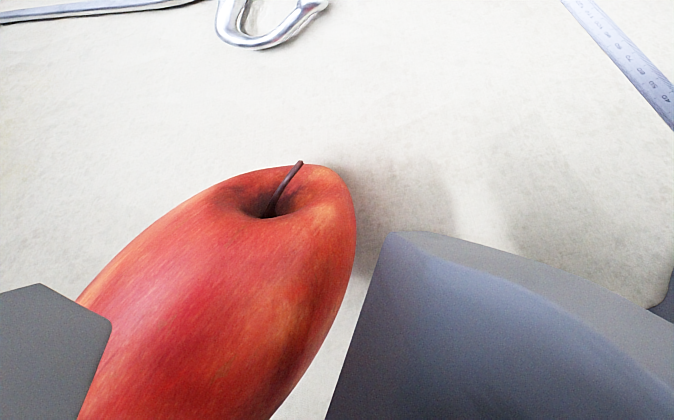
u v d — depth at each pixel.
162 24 0.166
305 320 0.062
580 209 0.106
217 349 0.053
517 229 0.105
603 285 0.096
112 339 0.051
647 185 0.108
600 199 0.107
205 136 0.131
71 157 0.132
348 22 0.156
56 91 0.150
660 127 0.118
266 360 0.055
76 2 0.166
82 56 0.160
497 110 0.127
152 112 0.139
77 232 0.116
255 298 0.059
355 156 0.122
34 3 0.183
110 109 0.142
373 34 0.151
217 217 0.070
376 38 0.150
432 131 0.124
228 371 0.052
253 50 0.152
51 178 0.128
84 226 0.117
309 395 0.089
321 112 0.133
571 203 0.108
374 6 0.160
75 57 0.160
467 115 0.127
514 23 0.148
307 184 0.097
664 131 0.117
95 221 0.118
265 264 0.063
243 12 0.166
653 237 0.101
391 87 0.136
